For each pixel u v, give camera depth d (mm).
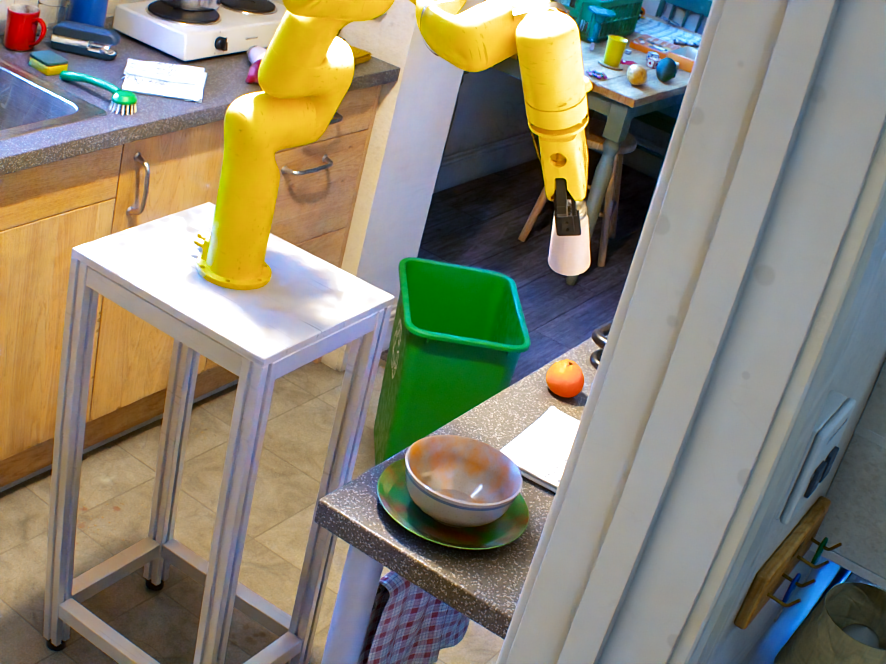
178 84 2842
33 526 2814
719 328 841
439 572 1568
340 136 3326
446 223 4857
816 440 953
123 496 2998
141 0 3287
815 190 791
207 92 2855
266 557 2936
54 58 2761
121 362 2973
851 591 1460
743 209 809
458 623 2183
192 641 2629
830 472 1273
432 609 1959
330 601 2854
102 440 3149
